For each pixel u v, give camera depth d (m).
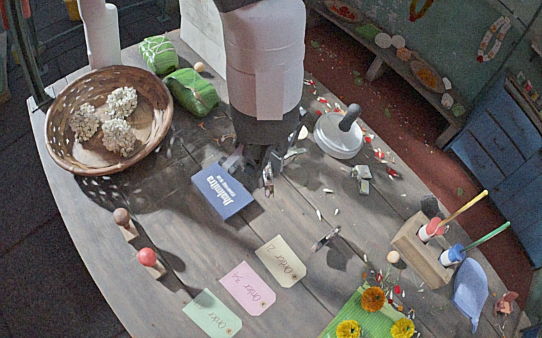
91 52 0.599
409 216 0.675
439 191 1.745
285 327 0.476
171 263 0.494
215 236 0.544
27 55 0.486
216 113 0.707
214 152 0.646
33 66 0.498
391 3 2.097
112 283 0.441
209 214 0.566
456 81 2.019
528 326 0.523
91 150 0.563
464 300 0.552
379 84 2.211
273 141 0.310
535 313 1.167
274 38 0.207
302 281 0.533
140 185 0.560
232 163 0.334
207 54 0.778
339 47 2.370
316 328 0.485
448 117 1.788
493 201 1.791
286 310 0.495
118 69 0.649
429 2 1.656
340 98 1.977
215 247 0.533
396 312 0.525
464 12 1.642
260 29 0.200
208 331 0.441
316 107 0.800
